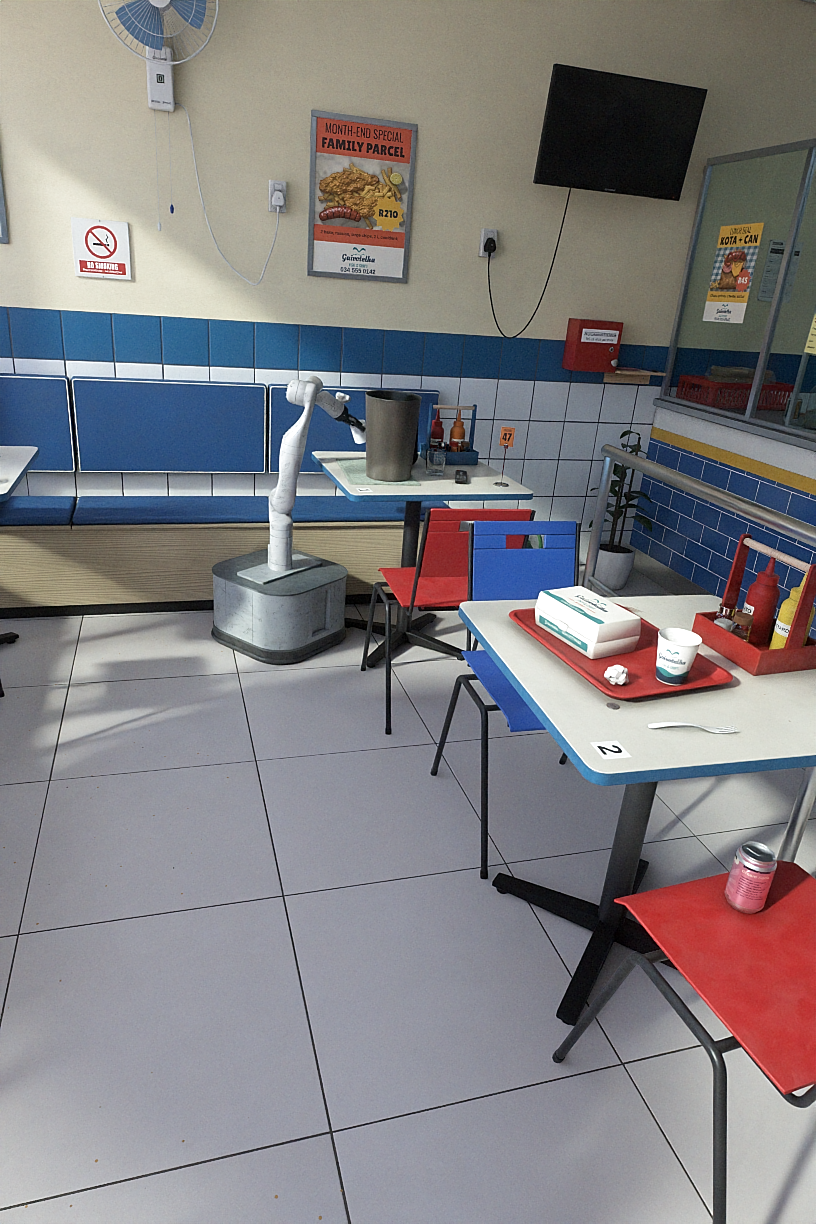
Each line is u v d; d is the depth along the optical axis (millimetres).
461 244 3632
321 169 3343
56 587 3275
